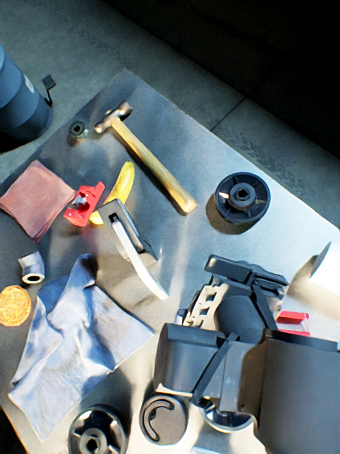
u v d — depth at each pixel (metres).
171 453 0.591
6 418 1.527
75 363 0.673
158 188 0.753
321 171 1.555
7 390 0.689
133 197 0.759
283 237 0.661
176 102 1.845
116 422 0.593
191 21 1.997
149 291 0.687
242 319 0.305
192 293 0.667
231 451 0.572
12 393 0.657
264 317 0.319
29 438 0.651
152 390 0.629
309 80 1.710
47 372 0.679
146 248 0.623
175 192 0.714
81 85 2.033
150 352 0.650
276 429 0.189
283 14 1.867
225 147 0.747
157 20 2.058
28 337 0.684
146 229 0.729
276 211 0.679
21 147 1.989
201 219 0.709
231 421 0.550
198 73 1.872
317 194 1.527
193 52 1.924
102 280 0.716
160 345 0.278
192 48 1.935
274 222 0.674
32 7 2.345
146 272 0.574
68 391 0.660
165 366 0.236
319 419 0.179
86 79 2.039
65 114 1.992
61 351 0.687
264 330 0.248
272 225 0.673
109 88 0.870
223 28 1.930
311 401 0.182
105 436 0.578
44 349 0.658
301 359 0.190
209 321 0.355
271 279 0.359
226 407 0.227
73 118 0.866
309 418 0.180
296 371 0.190
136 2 2.143
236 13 1.942
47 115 1.945
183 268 0.686
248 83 1.783
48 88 1.868
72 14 2.238
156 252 0.709
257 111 1.721
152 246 0.715
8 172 1.953
